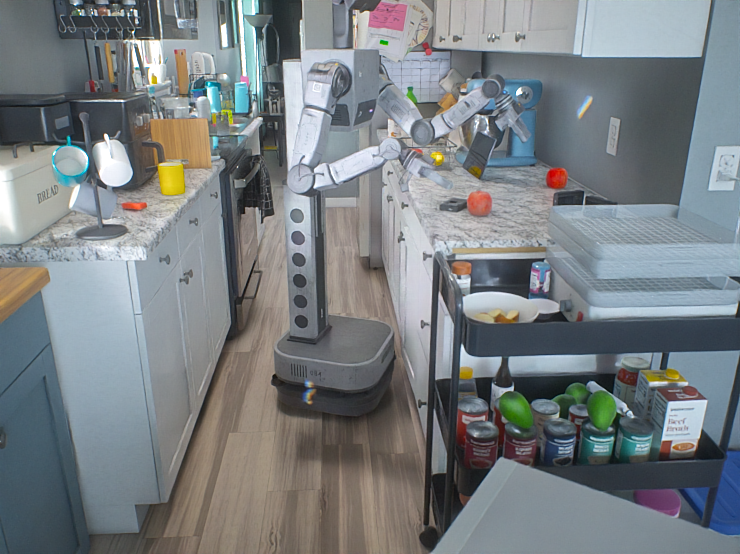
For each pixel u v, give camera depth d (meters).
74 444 1.808
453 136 2.932
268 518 1.987
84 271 1.631
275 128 9.589
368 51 2.201
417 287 2.309
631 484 1.431
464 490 1.414
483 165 2.361
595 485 1.426
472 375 1.668
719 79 1.558
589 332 1.290
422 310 2.195
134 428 1.801
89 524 1.907
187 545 1.880
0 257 1.605
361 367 2.400
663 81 1.736
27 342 1.412
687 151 1.625
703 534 0.782
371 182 3.924
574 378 1.787
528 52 1.941
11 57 2.237
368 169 1.963
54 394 1.541
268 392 2.701
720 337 1.312
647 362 1.671
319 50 2.095
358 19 3.595
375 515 2.000
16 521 1.349
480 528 0.791
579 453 1.508
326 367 2.416
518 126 2.184
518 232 1.740
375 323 2.745
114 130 2.120
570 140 2.425
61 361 1.715
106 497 1.877
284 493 2.097
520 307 1.430
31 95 2.004
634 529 0.790
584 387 1.699
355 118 2.173
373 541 1.896
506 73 3.297
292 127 2.297
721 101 1.577
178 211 1.976
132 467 1.846
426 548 1.870
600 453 1.467
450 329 1.759
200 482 2.149
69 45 2.734
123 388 1.755
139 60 2.572
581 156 2.320
